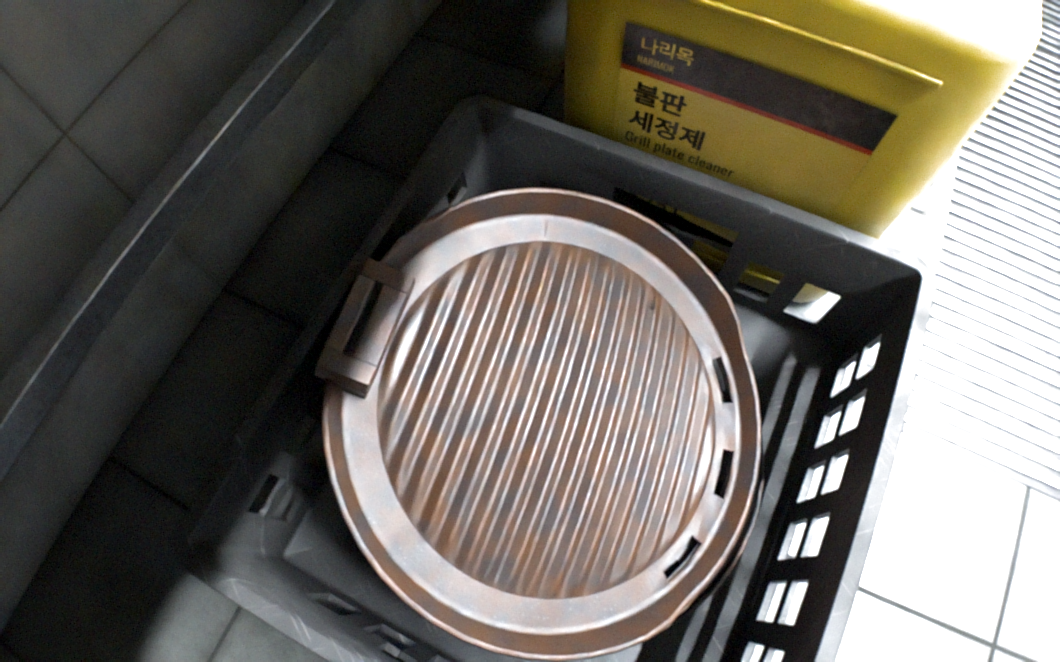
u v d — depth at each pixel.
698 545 0.445
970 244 0.616
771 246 0.493
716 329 0.491
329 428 0.368
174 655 0.493
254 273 0.638
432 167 0.489
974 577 0.493
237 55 0.521
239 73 0.533
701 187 0.471
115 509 0.544
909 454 0.538
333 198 0.671
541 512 0.399
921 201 0.644
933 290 0.428
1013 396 0.550
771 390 0.559
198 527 0.383
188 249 0.564
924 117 0.351
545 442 0.408
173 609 0.508
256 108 0.483
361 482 0.386
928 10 0.304
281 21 0.552
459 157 0.528
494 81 0.730
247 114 0.477
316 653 0.351
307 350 0.428
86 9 0.377
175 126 0.492
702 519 0.448
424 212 0.509
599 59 0.434
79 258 0.455
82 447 0.529
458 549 0.390
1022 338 0.573
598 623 0.407
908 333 0.417
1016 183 0.649
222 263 0.616
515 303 0.428
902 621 0.483
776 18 0.344
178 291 0.573
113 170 0.453
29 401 0.387
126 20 0.409
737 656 0.467
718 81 0.401
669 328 0.466
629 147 0.487
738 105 0.410
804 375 0.564
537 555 0.396
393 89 0.731
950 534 0.509
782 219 0.459
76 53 0.385
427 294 0.428
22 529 0.491
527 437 0.406
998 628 0.475
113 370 0.533
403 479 0.390
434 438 0.392
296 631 0.356
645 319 0.465
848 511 0.389
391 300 0.389
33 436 0.472
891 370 0.419
